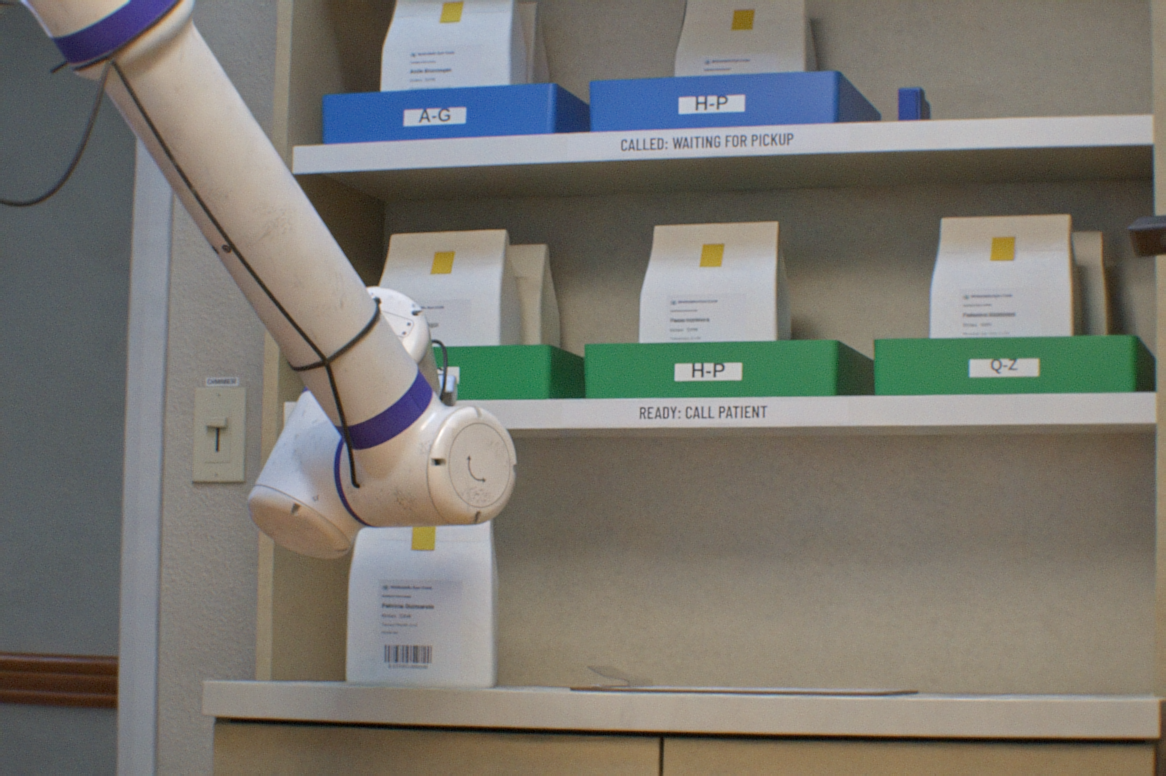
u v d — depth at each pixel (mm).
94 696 4962
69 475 5043
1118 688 2832
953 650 2889
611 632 3004
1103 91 2904
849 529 2937
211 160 2067
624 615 3002
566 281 3063
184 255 3219
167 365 3210
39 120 5144
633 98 2790
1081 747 2434
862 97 2844
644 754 2555
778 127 2723
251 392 3174
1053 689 2853
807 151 2711
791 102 2740
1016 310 2674
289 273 2118
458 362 2816
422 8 2924
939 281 2706
